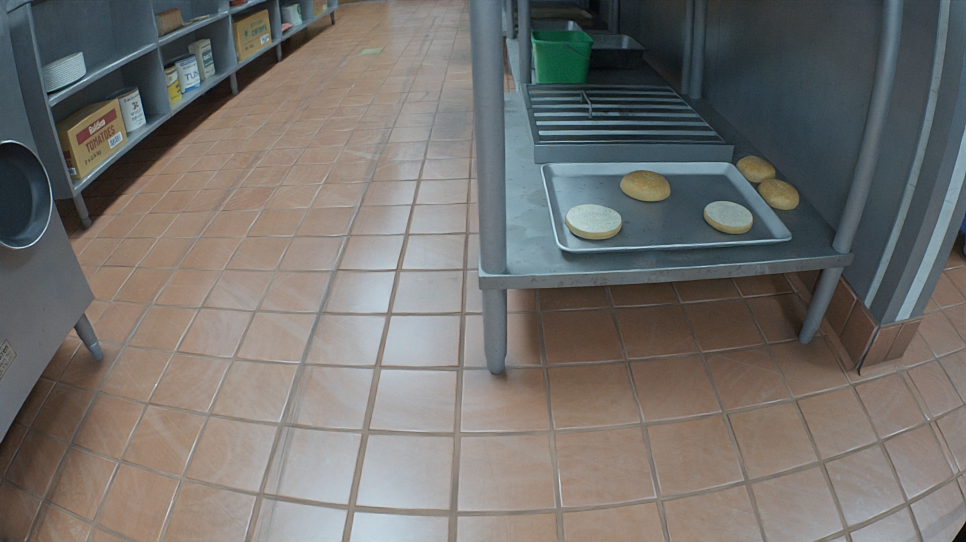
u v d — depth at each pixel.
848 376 0.841
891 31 0.594
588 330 1.060
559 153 1.167
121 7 1.775
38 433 0.739
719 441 0.777
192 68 2.277
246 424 0.854
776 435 0.761
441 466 0.789
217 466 0.762
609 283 0.837
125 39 1.854
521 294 1.176
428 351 1.030
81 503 0.622
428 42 3.587
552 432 0.843
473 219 1.467
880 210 0.795
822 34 0.943
